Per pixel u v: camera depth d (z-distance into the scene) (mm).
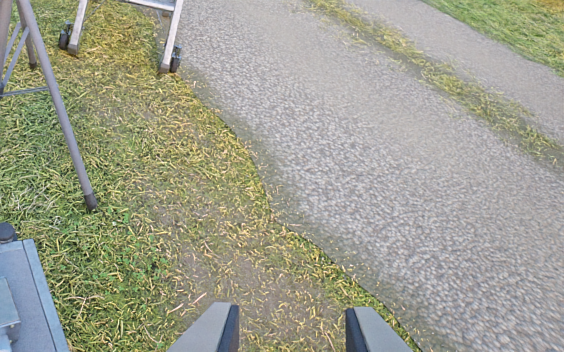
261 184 1659
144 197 1472
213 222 1447
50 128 1655
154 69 2185
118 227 1344
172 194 1512
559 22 5569
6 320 411
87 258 1227
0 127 1597
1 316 413
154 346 1051
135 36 2421
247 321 1165
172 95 2032
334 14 3570
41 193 1370
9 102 1727
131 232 1295
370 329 94
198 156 1712
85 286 1151
